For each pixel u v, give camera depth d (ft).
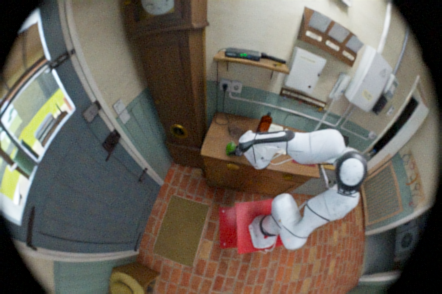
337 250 2.782
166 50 1.823
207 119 4.151
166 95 2.690
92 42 1.017
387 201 2.006
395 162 2.044
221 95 3.358
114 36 1.385
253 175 3.306
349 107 2.219
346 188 0.680
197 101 2.968
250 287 2.570
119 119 2.314
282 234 1.256
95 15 0.726
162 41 1.722
